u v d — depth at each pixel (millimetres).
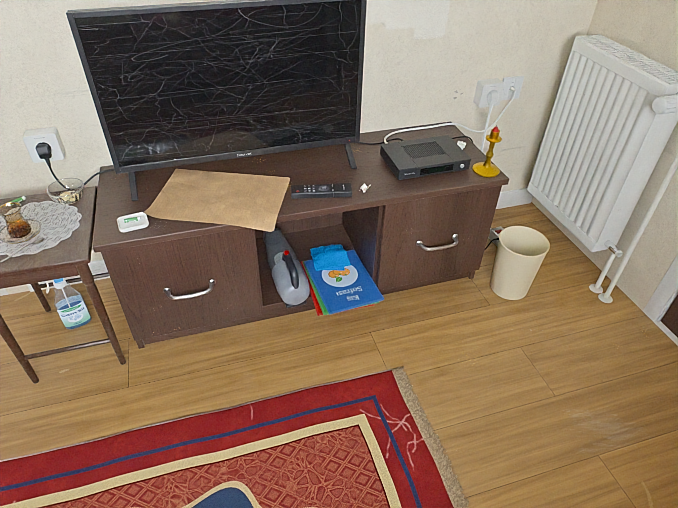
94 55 1228
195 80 1336
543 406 1464
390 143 1617
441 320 1707
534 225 2116
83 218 1377
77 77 1387
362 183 1515
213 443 1354
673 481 1304
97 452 1329
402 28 1568
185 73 1317
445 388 1504
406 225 1564
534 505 1252
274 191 1472
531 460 1340
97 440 1354
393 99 1716
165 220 1360
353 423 1406
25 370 1445
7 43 1289
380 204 1463
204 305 1530
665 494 1279
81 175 1566
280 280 1598
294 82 1419
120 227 1328
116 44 1227
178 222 1355
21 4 1246
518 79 1804
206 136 1444
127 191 1461
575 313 1743
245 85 1384
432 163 1529
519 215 2168
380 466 1314
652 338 1664
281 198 1445
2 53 1300
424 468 1312
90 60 1233
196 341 1620
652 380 1539
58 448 1335
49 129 1438
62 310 1585
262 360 1569
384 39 1573
